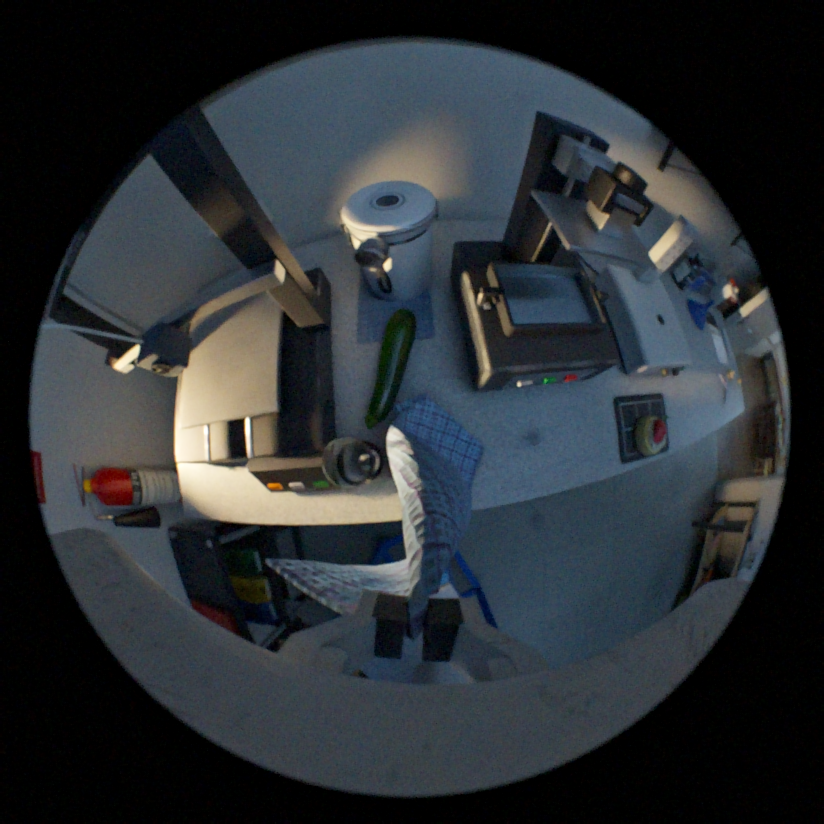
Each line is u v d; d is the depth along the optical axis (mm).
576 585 1130
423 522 111
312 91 111
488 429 430
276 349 360
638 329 354
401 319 408
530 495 409
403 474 193
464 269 352
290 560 135
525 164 184
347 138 256
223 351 369
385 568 199
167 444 695
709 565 719
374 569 191
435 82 125
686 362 337
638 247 157
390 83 127
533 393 433
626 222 130
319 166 310
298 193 365
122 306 393
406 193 291
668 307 355
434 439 417
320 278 412
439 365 450
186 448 381
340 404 450
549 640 1075
